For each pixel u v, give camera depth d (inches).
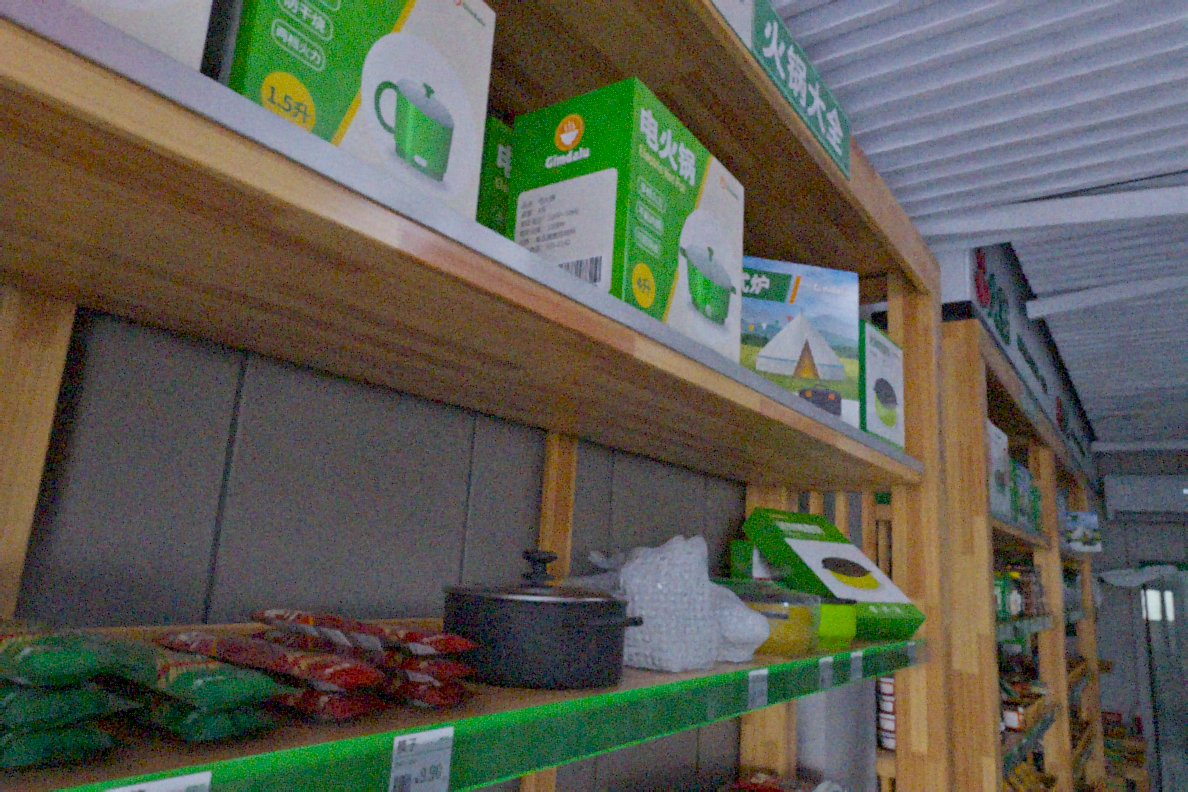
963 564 89.74
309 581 40.00
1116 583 254.19
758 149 56.93
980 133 69.37
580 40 46.20
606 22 44.50
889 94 65.64
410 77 25.80
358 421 43.16
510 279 26.90
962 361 94.24
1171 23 54.59
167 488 34.59
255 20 20.88
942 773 66.14
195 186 19.52
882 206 62.07
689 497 73.02
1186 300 125.52
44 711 16.13
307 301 28.37
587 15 44.03
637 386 38.70
